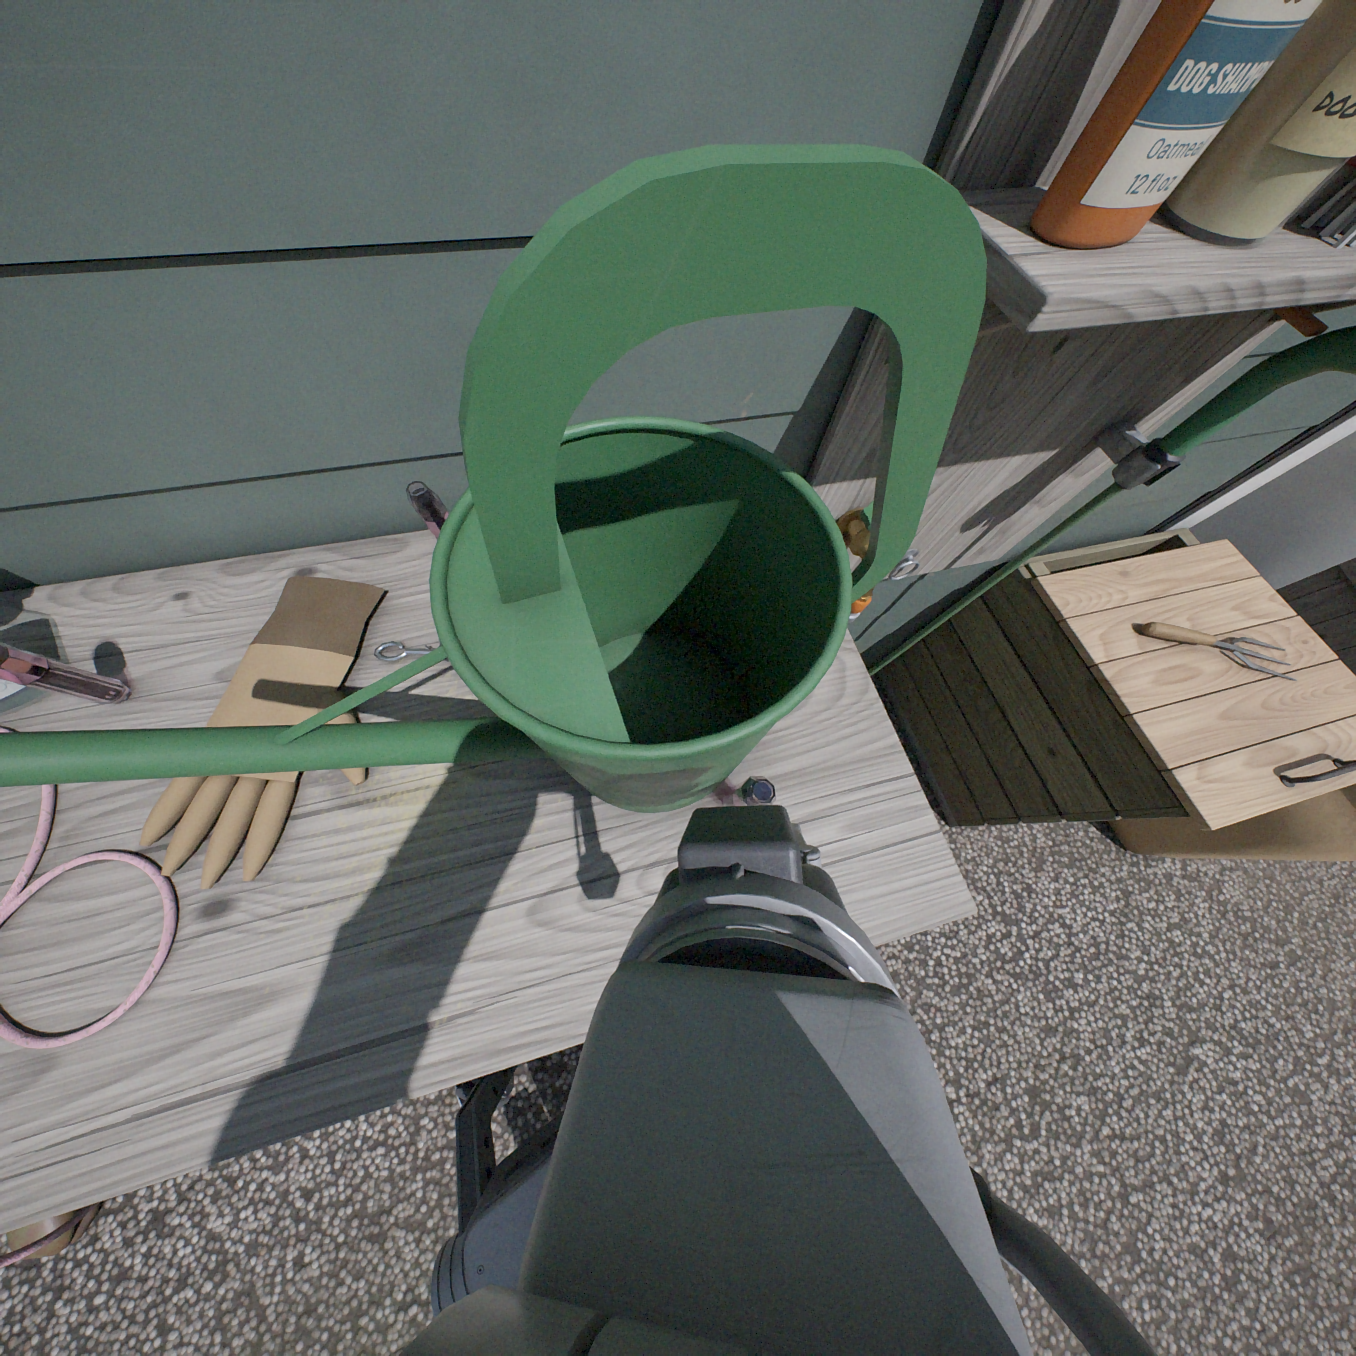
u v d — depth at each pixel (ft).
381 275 0.854
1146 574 2.717
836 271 0.295
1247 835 3.126
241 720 1.082
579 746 0.428
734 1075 0.197
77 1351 2.528
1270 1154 3.179
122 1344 2.548
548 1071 3.151
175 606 1.272
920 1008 3.428
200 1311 2.613
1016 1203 2.999
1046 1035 3.401
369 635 1.268
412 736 0.764
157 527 1.220
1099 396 1.569
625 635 1.291
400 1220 2.810
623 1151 0.177
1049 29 0.723
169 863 0.973
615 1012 0.227
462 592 0.505
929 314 0.351
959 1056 3.317
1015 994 3.501
